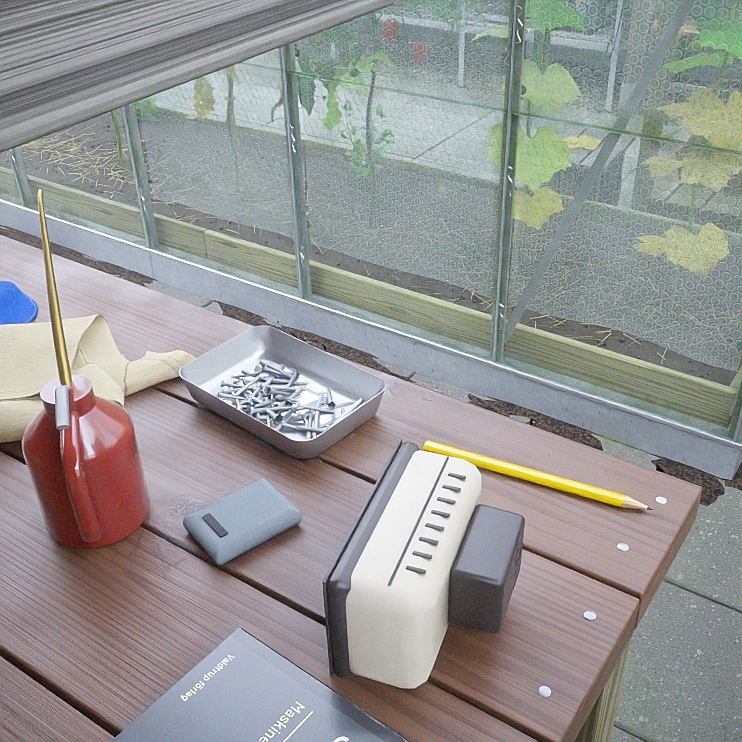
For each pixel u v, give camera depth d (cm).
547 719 49.5
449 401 73.8
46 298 89.8
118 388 73.3
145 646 54.3
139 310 87.4
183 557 60.2
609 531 61.2
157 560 60.1
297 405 72.6
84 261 289.5
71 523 59.6
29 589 58.3
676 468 199.4
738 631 163.0
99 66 11.8
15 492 66.1
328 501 64.4
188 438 70.8
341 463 67.8
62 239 297.4
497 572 50.2
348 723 48.6
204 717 49.1
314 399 74.5
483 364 220.0
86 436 57.3
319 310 243.8
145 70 12.4
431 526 50.9
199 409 73.9
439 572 49.0
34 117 11.2
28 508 64.6
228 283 260.0
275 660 52.1
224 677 51.2
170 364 76.9
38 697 51.5
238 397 74.1
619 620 55.0
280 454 68.8
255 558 60.0
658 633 163.1
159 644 54.4
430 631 48.7
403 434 70.4
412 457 56.1
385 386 71.0
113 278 92.9
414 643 48.2
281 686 50.6
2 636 55.2
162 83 12.7
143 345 82.1
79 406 57.1
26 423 70.0
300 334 249.4
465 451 67.6
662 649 160.2
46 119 11.3
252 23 13.9
